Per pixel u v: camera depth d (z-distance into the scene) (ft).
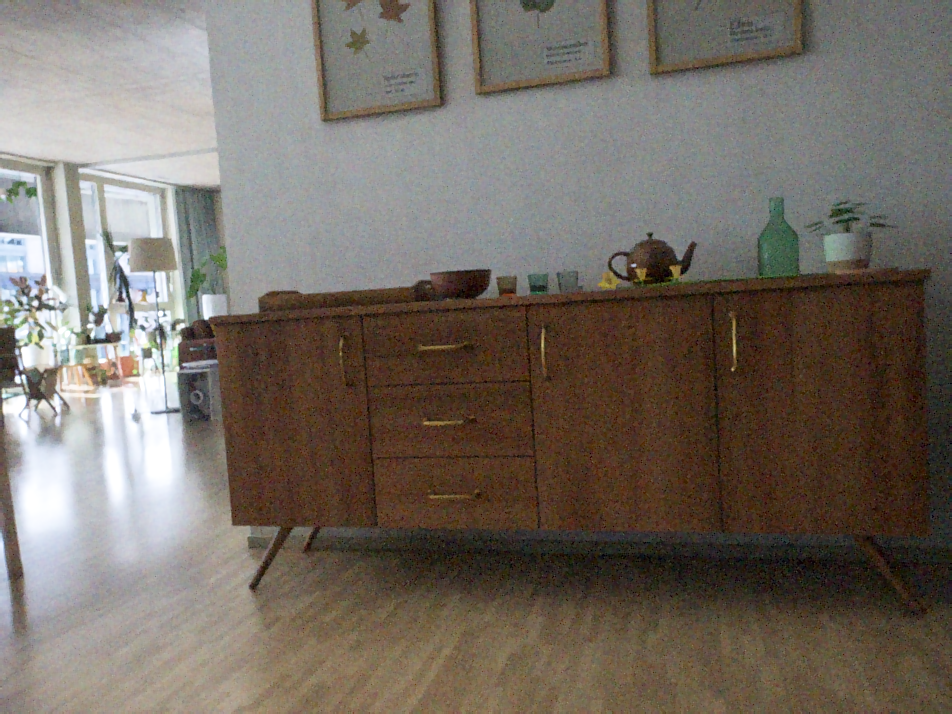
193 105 28.239
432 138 8.156
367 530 8.734
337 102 8.347
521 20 7.778
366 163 8.366
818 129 7.214
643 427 6.440
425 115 8.154
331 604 7.179
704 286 6.184
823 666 5.464
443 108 8.099
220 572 8.286
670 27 7.428
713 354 6.250
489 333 6.707
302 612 7.036
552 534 8.191
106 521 10.750
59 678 6.061
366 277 8.478
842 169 7.192
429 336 6.848
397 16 8.098
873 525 6.056
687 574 7.350
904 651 5.612
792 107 7.254
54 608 7.569
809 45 7.175
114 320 40.495
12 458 16.550
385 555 8.479
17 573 8.578
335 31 8.285
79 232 37.248
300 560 8.503
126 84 25.290
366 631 6.532
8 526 8.549
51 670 6.212
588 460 6.581
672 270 6.381
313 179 8.538
